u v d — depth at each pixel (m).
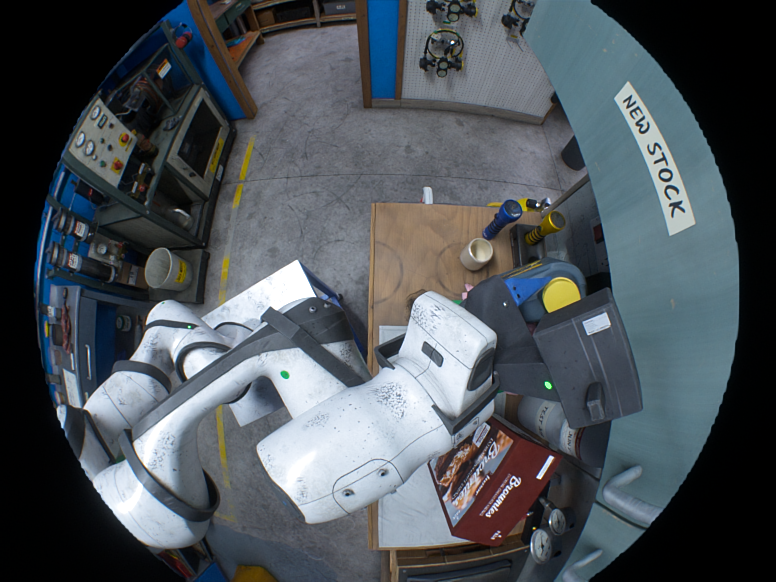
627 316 0.138
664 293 0.105
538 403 0.534
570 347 0.115
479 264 0.596
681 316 0.090
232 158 1.735
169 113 1.082
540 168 1.739
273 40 2.043
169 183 1.273
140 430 0.149
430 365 0.184
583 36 0.113
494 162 1.735
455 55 1.303
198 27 0.790
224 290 1.562
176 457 0.156
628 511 0.062
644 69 0.067
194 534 0.132
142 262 1.593
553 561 0.366
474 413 0.168
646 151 0.104
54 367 0.570
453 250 0.676
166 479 0.139
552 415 0.461
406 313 0.648
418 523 0.551
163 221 1.141
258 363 0.215
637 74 0.079
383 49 1.287
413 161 1.723
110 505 0.072
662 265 0.106
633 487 0.092
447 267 0.669
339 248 1.612
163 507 0.122
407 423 0.165
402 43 1.225
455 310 0.171
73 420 0.122
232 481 1.343
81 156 0.457
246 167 1.718
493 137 1.777
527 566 0.464
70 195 0.752
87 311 0.759
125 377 0.275
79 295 0.700
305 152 1.735
